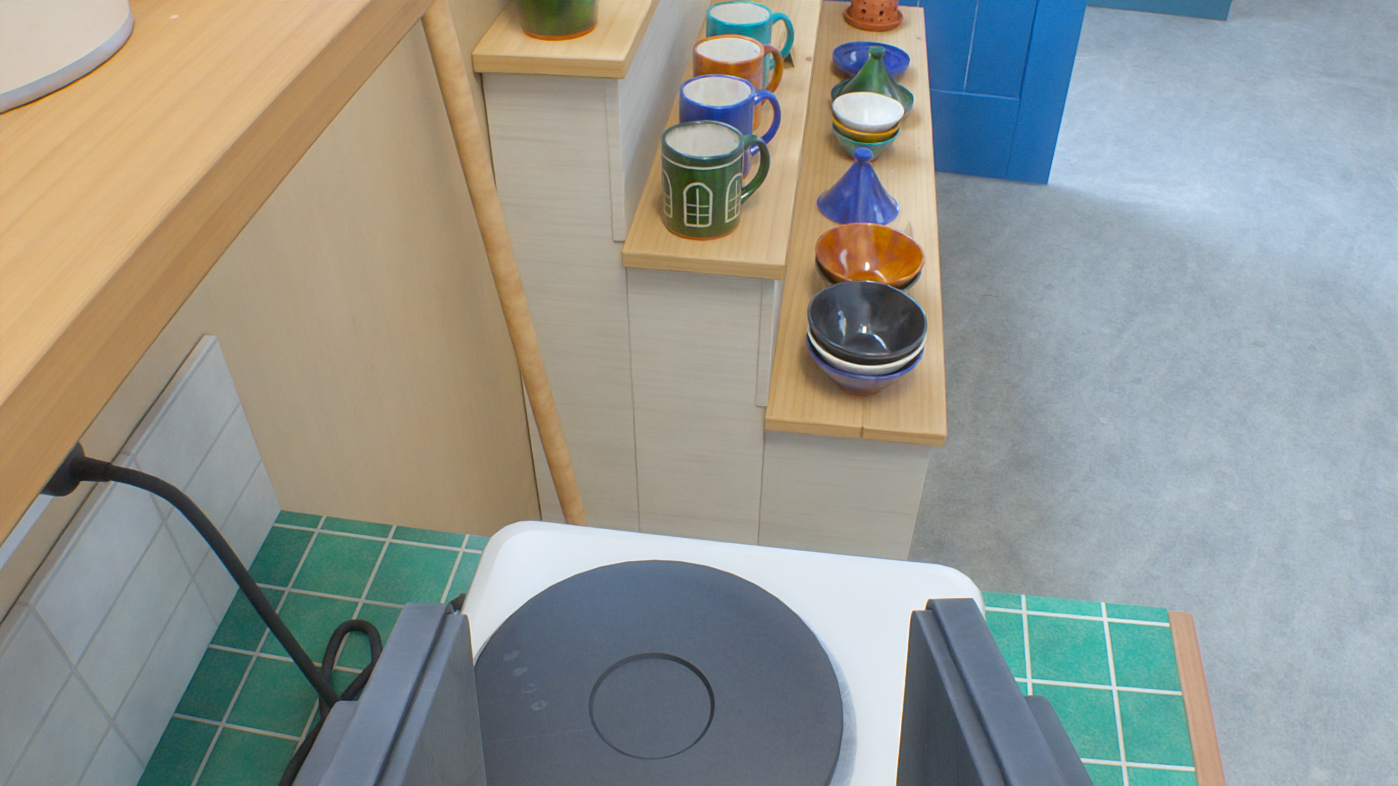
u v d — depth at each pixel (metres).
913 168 1.698
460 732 0.122
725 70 1.261
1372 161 2.866
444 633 0.122
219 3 0.289
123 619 0.536
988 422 2.072
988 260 2.477
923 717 0.121
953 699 0.108
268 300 0.685
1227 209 2.657
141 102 0.243
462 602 0.612
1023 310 2.336
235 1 0.290
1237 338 2.263
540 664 0.527
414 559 0.679
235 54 0.262
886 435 1.262
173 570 0.582
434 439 1.032
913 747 0.126
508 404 1.279
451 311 1.045
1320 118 3.056
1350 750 1.518
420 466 1.000
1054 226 2.587
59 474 0.425
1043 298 2.368
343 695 0.594
